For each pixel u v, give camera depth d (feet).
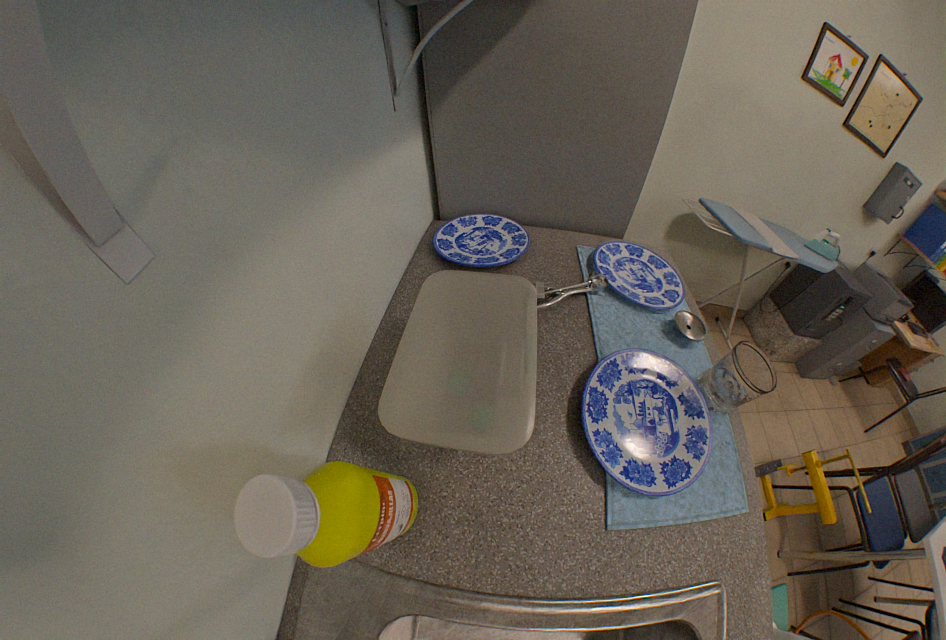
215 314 0.428
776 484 2.447
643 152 1.272
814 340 3.147
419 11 0.814
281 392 0.663
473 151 1.521
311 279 0.771
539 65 1.010
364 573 0.606
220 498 0.398
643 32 0.718
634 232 4.091
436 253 1.688
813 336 3.139
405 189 1.402
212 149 0.328
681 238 3.891
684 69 1.831
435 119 1.361
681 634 0.420
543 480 0.832
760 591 0.381
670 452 0.805
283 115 0.477
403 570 0.632
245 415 0.519
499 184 1.697
